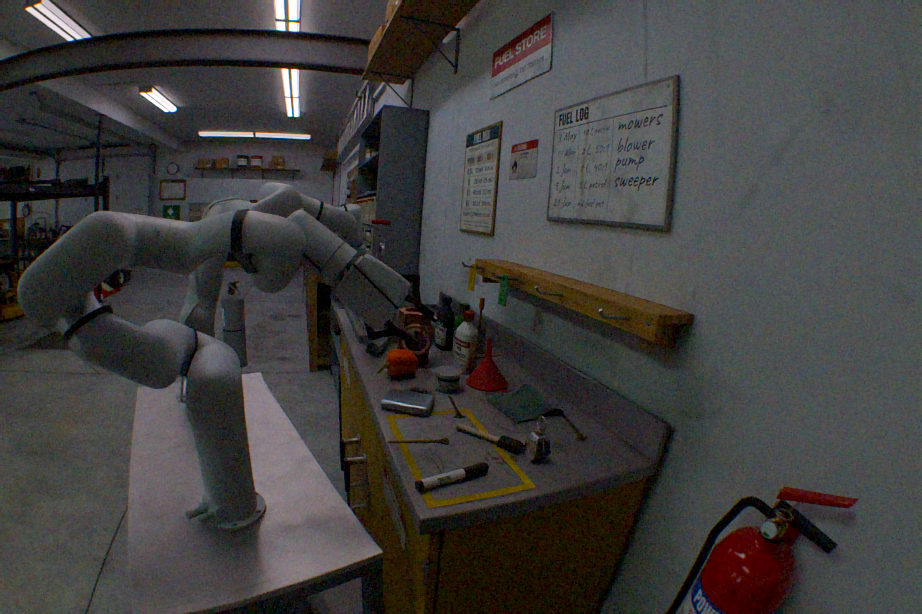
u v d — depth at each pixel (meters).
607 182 0.871
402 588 0.764
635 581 0.749
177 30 2.189
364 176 2.988
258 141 8.899
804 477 0.438
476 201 1.571
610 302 0.748
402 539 0.744
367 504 1.179
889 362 0.328
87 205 7.695
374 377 1.049
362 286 0.673
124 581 1.049
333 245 0.656
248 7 2.591
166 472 0.731
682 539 0.649
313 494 0.755
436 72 2.048
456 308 1.697
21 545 0.947
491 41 1.412
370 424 1.059
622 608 0.770
